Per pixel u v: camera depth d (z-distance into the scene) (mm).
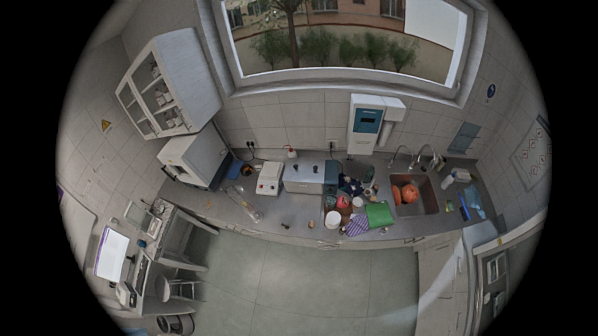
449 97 690
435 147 935
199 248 1509
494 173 601
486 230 471
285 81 912
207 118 800
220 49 699
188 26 454
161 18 330
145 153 967
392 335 596
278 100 893
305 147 1200
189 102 628
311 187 923
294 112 953
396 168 1059
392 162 1032
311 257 1434
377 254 1338
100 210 351
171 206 1004
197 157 879
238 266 1380
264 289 1195
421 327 465
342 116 921
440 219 702
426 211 915
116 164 599
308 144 1169
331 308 1002
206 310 908
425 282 813
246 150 1306
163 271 903
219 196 1057
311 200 974
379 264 1253
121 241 447
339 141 1095
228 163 1263
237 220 912
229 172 1204
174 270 1095
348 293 1096
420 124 823
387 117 705
